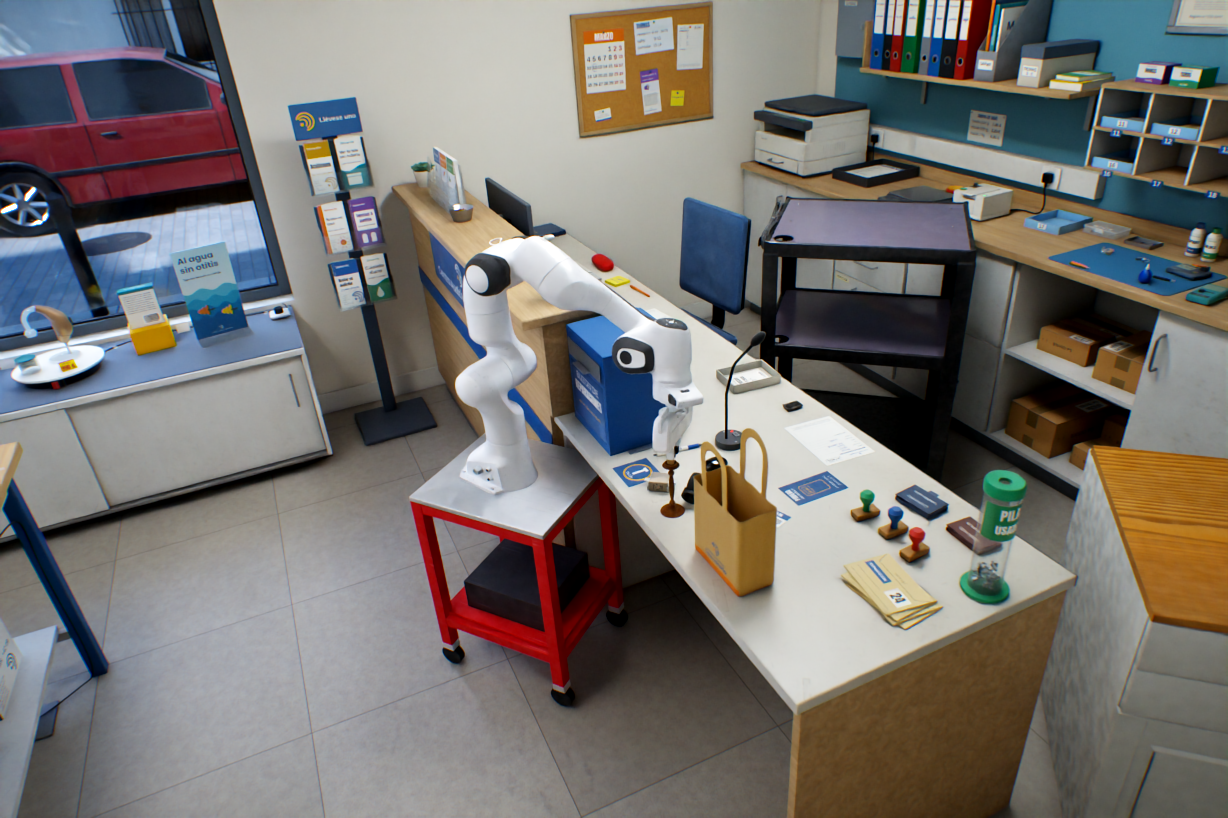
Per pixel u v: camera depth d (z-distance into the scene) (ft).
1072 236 10.003
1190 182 8.577
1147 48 9.309
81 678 8.480
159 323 11.109
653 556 9.181
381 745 7.512
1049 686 7.260
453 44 11.784
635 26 12.758
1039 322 10.339
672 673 8.058
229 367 10.579
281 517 10.796
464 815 6.841
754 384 8.044
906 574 5.529
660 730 7.473
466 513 7.066
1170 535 5.618
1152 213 9.726
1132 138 9.672
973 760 6.000
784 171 13.718
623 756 7.254
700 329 9.418
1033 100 10.777
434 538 7.595
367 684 8.168
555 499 7.165
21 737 6.967
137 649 8.799
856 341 9.467
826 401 11.357
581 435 7.503
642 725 7.534
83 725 7.936
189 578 9.799
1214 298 7.972
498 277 6.074
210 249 10.761
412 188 11.863
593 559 8.811
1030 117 10.881
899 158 13.233
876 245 8.663
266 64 10.893
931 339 9.395
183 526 10.751
